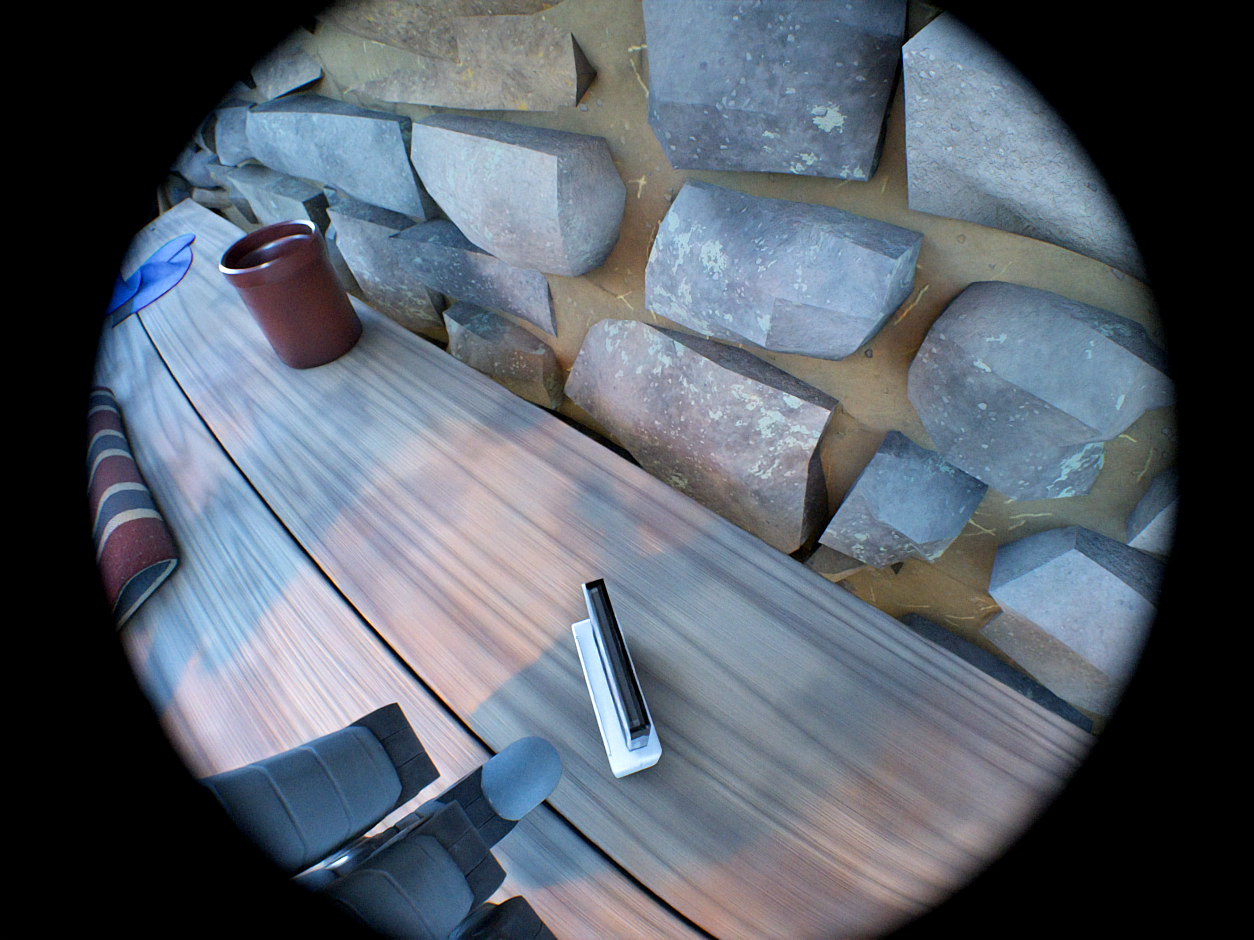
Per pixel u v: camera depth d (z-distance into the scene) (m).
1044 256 0.211
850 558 0.434
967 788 0.241
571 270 0.386
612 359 0.447
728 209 0.291
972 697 0.273
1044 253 0.210
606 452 0.400
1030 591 0.297
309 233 0.441
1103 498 0.262
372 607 0.315
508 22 0.296
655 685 0.285
